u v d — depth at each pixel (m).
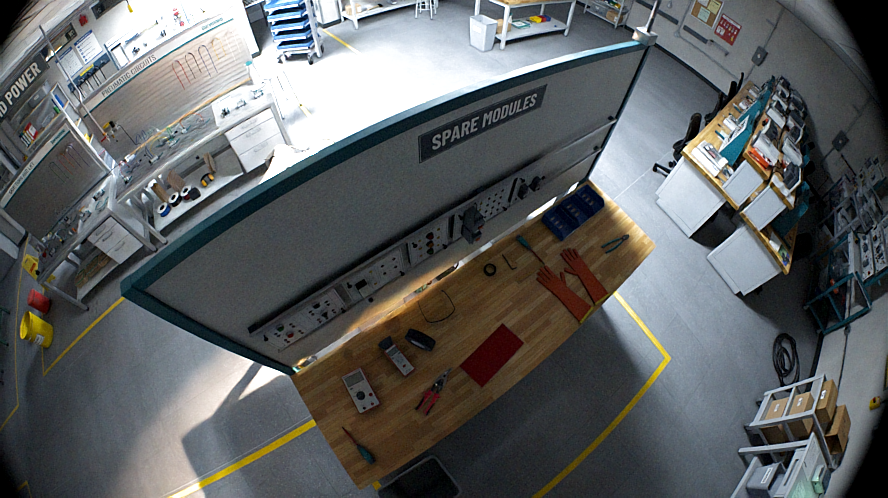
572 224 1.734
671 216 2.823
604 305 2.432
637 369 2.167
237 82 2.557
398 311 1.546
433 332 1.497
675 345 2.233
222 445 1.904
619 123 3.548
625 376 2.149
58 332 2.190
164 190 2.685
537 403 2.100
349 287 1.041
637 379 2.129
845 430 0.738
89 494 1.386
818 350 1.921
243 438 1.948
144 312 2.392
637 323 2.346
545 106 1.007
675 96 4.068
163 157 2.175
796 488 0.773
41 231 1.742
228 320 0.836
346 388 1.320
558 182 1.675
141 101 1.972
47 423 1.617
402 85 3.819
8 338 1.993
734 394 1.953
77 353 2.108
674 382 2.085
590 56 0.895
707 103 4.119
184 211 2.710
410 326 1.512
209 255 0.627
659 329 2.309
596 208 1.825
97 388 1.969
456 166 0.982
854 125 1.750
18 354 1.923
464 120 0.831
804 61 2.224
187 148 2.244
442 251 1.418
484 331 1.496
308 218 0.760
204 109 2.464
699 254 2.644
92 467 1.553
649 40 0.970
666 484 1.691
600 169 3.136
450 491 1.539
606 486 1.760
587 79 1.020
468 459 1.931
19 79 0.723
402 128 0.712
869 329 1.085
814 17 0.783
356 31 4.771
